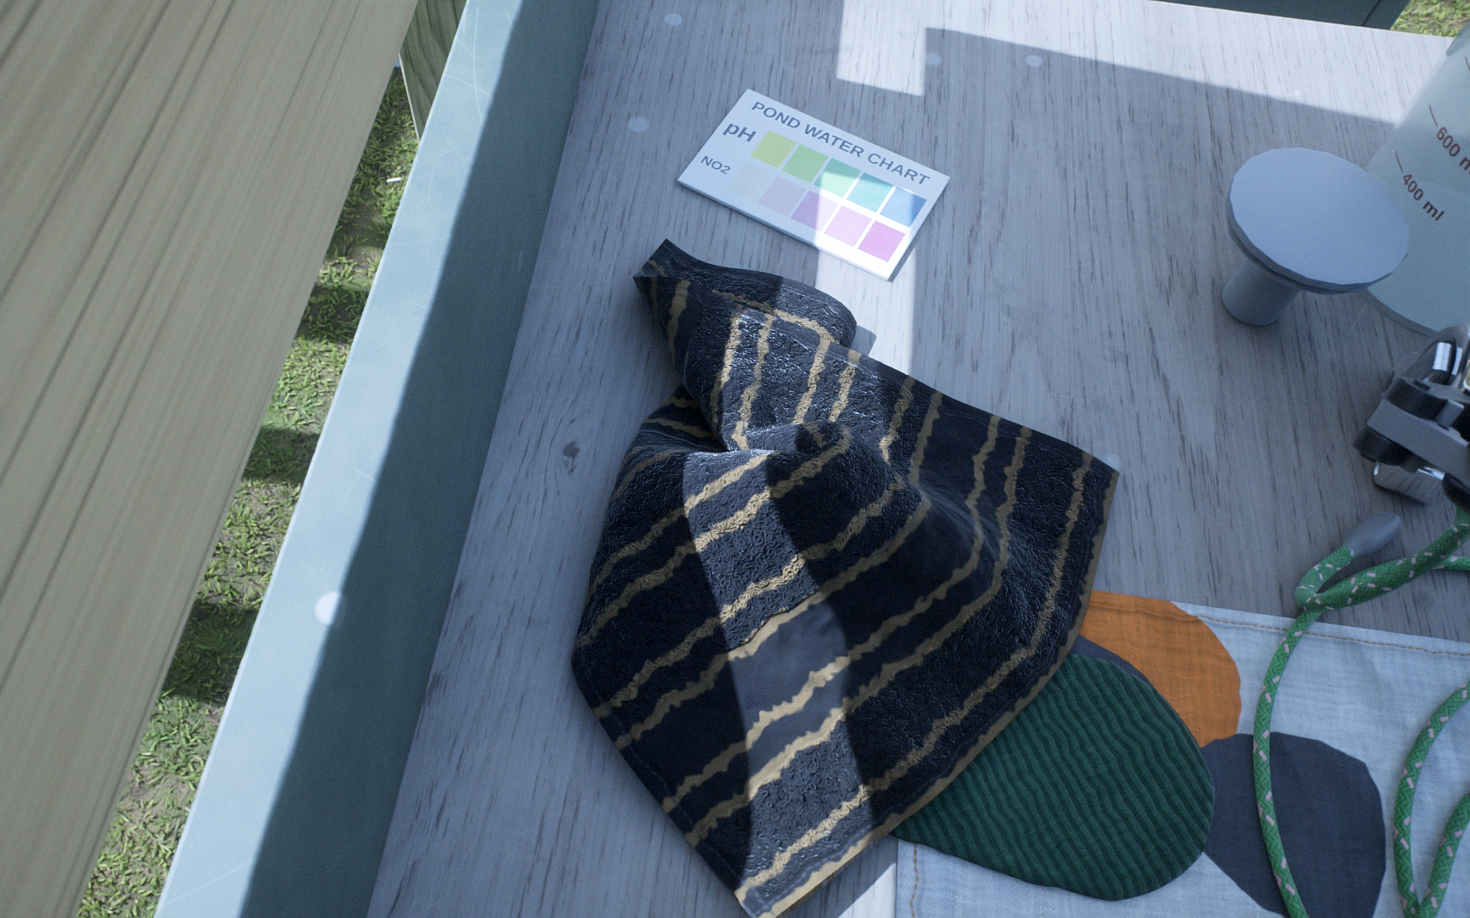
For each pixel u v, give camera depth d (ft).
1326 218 1.518
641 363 1.586
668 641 1.314
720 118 1.830
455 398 1.279
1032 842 1.274
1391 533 1.474
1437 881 1.267
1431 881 1.271
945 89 1.888
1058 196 1.783
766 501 1.295
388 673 1.159
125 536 0.656
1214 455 1.560
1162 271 1.717
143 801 4.019
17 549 0.555
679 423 1.491
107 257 0.600
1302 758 1.352
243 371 0.783
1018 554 1.425
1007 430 1.540
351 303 5.130
